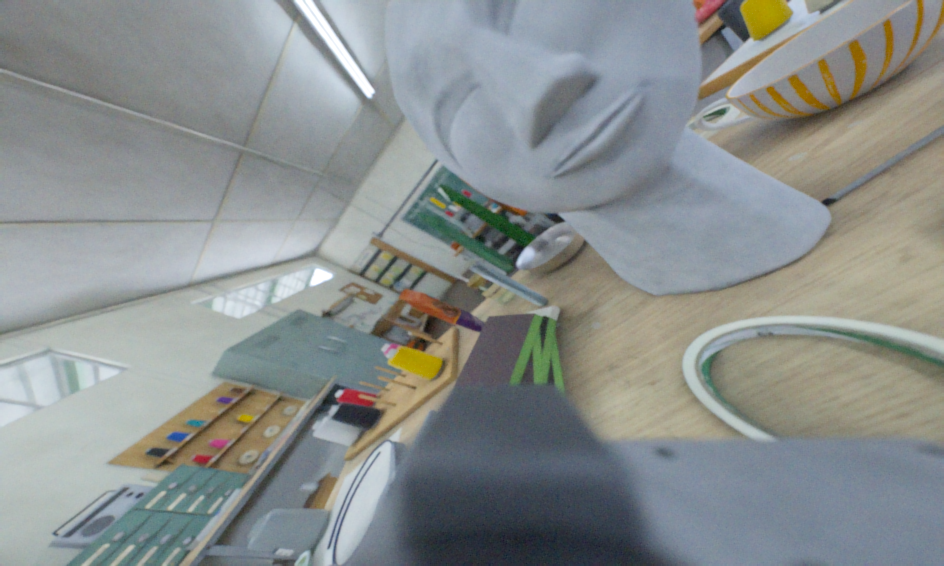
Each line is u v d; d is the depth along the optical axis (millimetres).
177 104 1394
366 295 4400
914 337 94
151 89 1264
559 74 78
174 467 1399
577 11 80
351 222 4426
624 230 173
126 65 1140
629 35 82
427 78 112
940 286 104
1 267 1290
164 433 1499
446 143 140
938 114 146
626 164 103
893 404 94
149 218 1724
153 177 1561
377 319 3913
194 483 1257
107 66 1097
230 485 1318
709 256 161
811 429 104
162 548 1049
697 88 103
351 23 1898
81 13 954
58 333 1659
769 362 129
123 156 1366
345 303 3668
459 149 130
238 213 2369
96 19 990
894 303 110
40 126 1067
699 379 138
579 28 83
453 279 5145
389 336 3675
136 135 1347
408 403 455
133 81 1194
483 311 529
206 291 2601
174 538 1086
